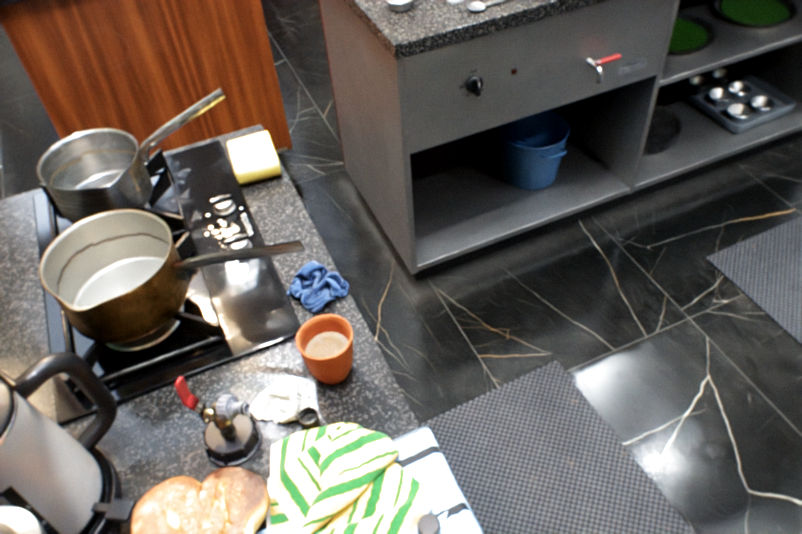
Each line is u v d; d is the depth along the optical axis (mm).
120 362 987
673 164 2457
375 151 2086
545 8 1687
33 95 3194
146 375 969
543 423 1898
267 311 1039
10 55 3462
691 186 2544
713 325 2106
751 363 2006
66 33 2042
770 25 2262
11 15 1950
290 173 2709
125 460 889
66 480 763
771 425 1868
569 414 1913
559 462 1817
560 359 2047
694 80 2773
